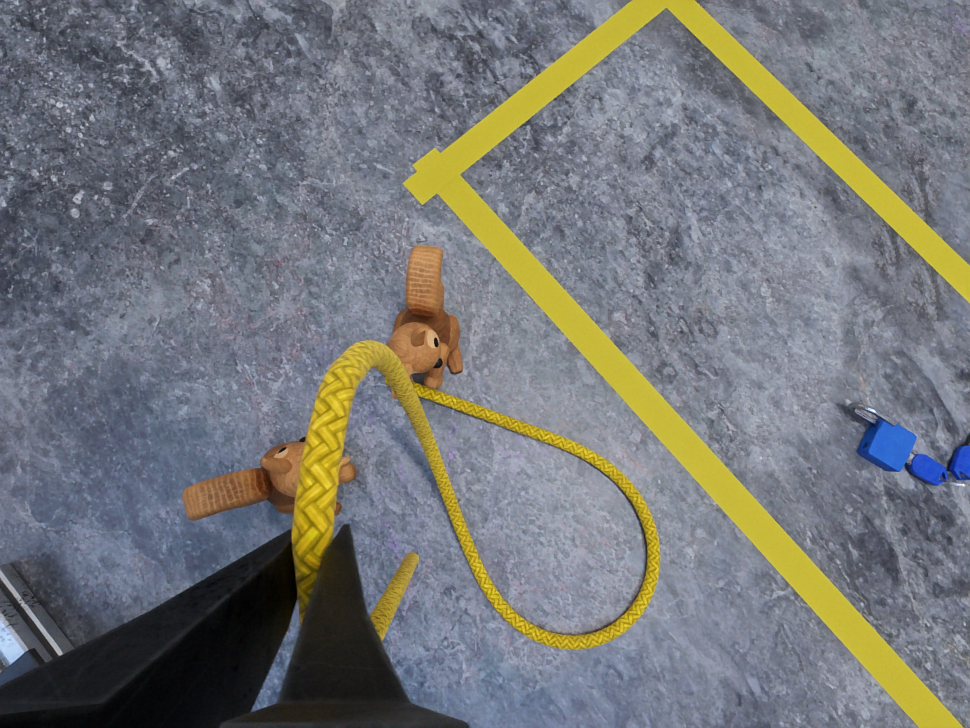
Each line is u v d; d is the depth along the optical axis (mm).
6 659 311
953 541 366
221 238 381
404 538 353
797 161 407
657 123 407
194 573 345
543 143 401
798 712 346
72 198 381
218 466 356
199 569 346
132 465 354
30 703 63
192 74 400
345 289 378
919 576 362
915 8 432
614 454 367
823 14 428
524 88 408
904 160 410
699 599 354
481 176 395
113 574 344
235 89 399
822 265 394
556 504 360
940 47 427
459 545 354
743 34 422
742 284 390
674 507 363
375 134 398
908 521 367
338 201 388
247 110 397
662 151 404
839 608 356
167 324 370
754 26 424
